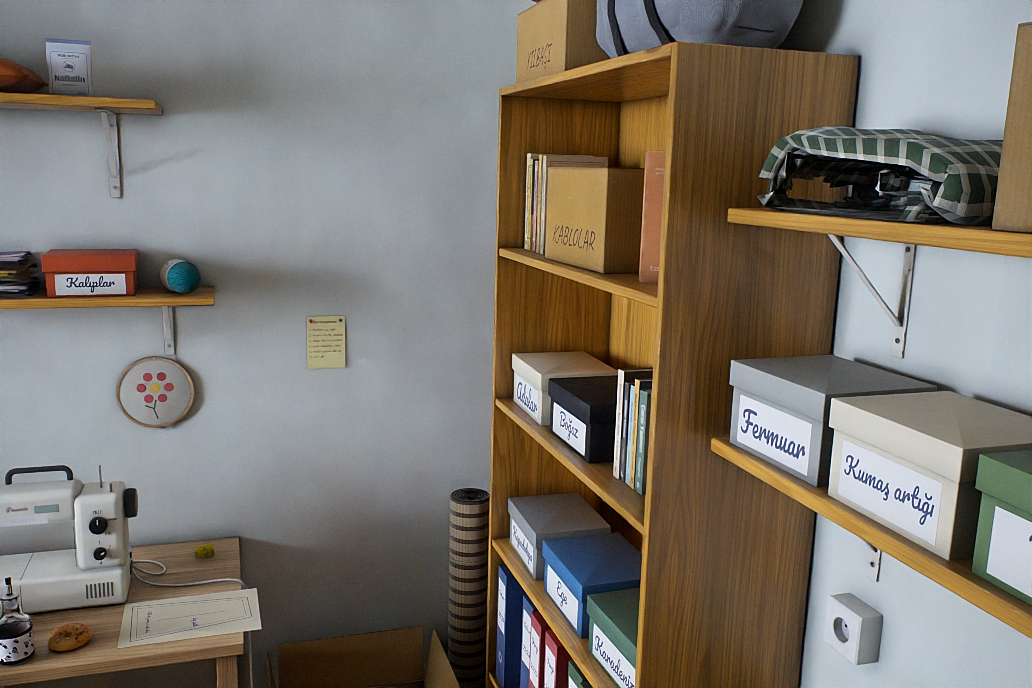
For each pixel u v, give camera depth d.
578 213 1.791
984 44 1.180
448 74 2.472
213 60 2.281
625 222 1.693
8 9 2.123
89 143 2.230
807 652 1.591
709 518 1.481
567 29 1.783
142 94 2.246
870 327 1.407
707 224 1.376
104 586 2.091
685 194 1.354
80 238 2.265
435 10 2.428
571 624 1.903
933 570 0.974
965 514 0.972
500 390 2.272
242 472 2.506
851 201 1.336
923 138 1.211
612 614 1.712
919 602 1.326
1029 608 0.874
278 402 2.500
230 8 2.271
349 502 2.620
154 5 2.216
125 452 2.398
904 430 1.027
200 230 2.350
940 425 1.035
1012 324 1.153
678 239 1.365
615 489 1.639
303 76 2.356
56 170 2.219
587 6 1.785
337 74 2.381
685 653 1.519
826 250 1.452
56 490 2.065
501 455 2.307
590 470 1.740
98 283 2.138
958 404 1.135
